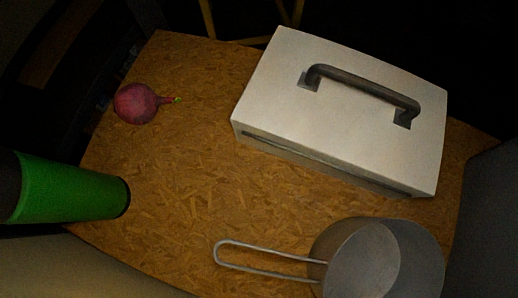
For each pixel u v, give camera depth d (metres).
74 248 0.311
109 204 0.281
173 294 0.310
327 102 0.267
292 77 0.276
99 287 0.243
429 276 0.230
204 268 0.311
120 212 0.317
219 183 0.344
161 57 0.408
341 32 1.091
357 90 0.270
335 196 0.334
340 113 0.262
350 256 0.308
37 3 0.607
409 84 0.273
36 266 0.210
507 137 0.920
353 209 0.328
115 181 0.310
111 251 0.317
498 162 0.253
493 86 1.007
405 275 0.277
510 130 0.930
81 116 0.468
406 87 0.271
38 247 0.253
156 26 0.426
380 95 0.228
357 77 0.227
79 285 0.225
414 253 0.269
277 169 0.347
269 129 0.259
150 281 0.323
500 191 0.235
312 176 0.343
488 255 0.216
